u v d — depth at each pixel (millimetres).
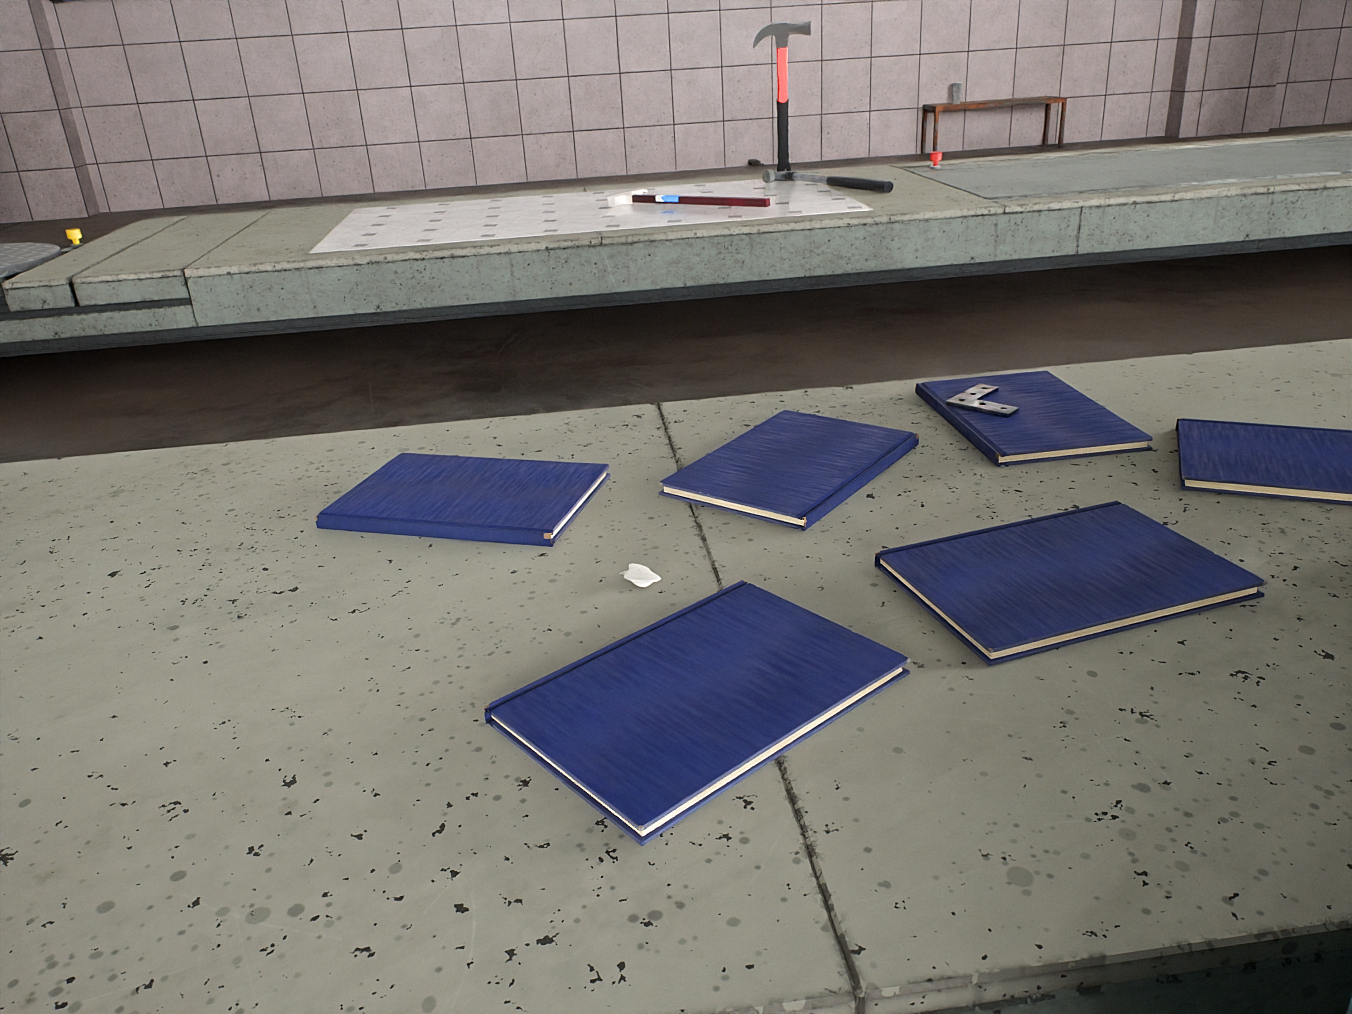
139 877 465
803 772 505
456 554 741
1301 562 665
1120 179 2151
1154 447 849
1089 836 456
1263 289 2031
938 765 504
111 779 529
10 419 1710
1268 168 2178
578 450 913
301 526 799
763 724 523
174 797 514
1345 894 419
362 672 607
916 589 642
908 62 4185
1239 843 447
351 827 487
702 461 845
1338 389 949
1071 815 468
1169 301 1988
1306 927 406
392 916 436
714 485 800
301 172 4068
